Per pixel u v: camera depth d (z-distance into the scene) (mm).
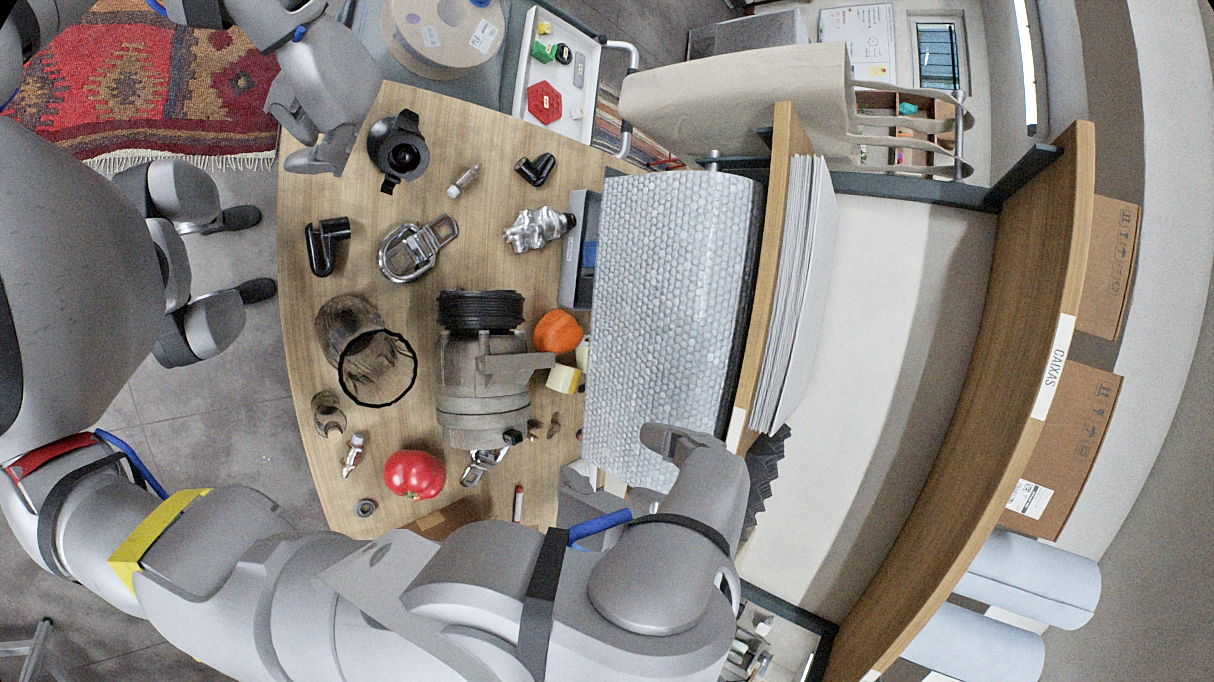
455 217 445
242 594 62
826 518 506
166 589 51
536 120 620
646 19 1678
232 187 641
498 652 64
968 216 318
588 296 634
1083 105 509
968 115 278
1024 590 199
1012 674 180
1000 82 1244
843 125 332
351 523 411
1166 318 242
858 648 338
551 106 630
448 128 395
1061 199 145
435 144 390
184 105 445
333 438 301
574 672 66
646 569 89
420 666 60
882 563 435
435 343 468
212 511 85
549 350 574
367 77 193
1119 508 321
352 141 220
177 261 261
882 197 392
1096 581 145
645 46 1746
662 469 477
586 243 627
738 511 140
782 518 561
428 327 458
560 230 537
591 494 176
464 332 415
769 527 580
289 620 62
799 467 534
